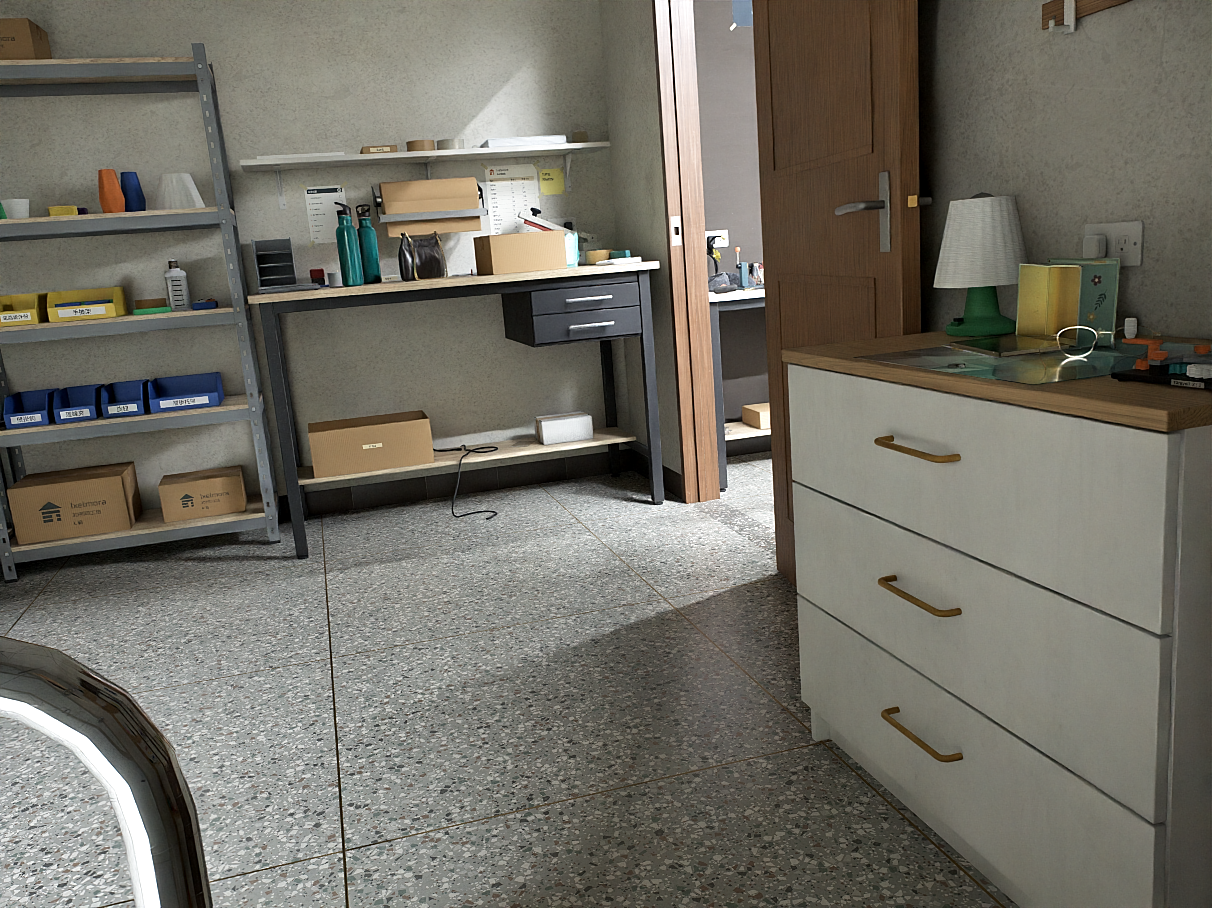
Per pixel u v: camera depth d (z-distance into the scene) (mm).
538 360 4205
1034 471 1208
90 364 3741
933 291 2127
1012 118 1831
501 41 3939
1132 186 1592
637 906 1505
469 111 3952
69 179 3617
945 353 1553
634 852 1638
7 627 3006
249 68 3712
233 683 2452
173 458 3879
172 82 3638
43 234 3611
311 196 3847
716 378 3816
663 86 3471
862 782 1790
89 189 3640
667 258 3647
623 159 3979
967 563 1362
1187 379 1105
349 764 2005
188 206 3485
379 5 3796
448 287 3440
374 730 2142
